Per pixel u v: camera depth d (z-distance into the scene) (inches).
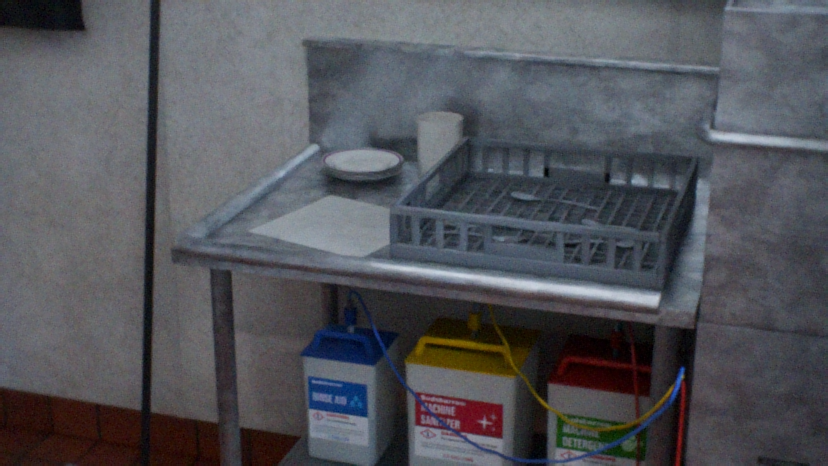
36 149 128.39
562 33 108.02
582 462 101.94
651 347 106.24
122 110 123.81
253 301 126.27
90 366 135.24
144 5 119.38
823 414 82.16
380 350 108.85
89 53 122.88
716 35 104.14
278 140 119.63
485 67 110.02
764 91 76.63
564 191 105.11
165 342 131.20
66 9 117.96
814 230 78.41
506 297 86.85
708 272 81.38
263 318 126.55
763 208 78.95
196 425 133.08
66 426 138.61
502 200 103.05
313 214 101.11
